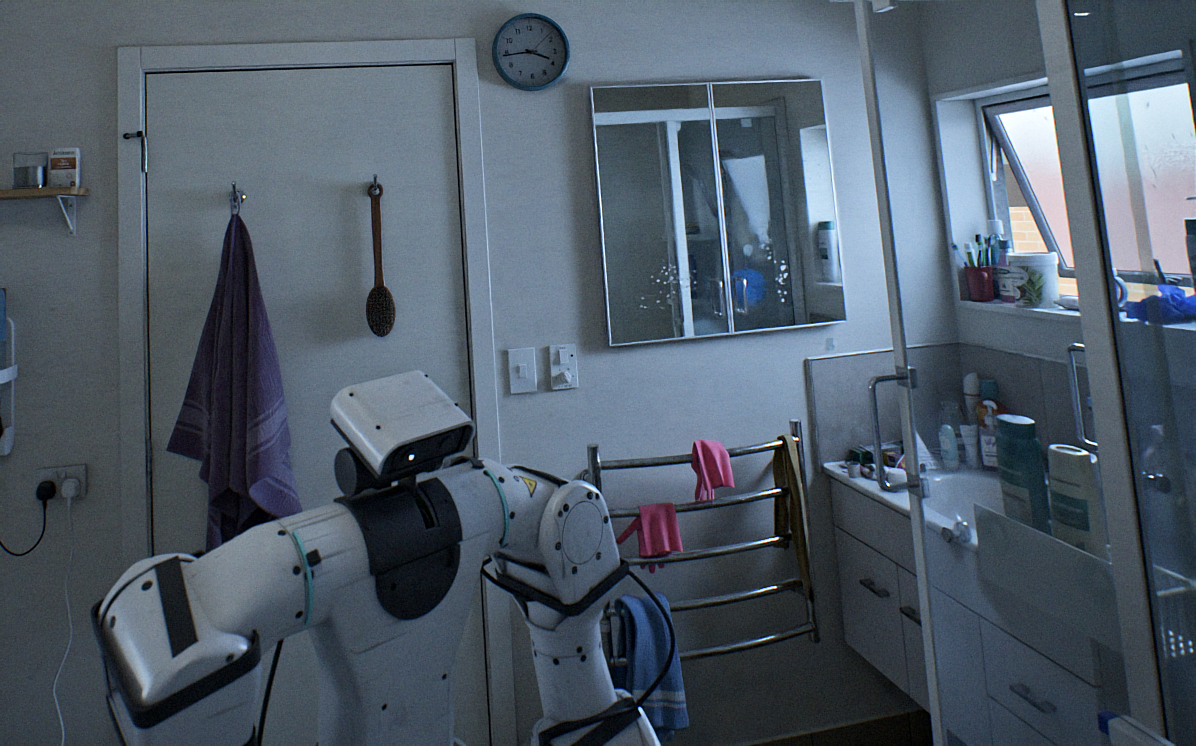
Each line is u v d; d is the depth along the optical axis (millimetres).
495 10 2375
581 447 2250
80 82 2152
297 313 2173
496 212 2297
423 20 2335
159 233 2140
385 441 798
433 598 836
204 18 2230
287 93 2246
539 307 2282
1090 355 951
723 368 2350
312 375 2158
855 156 2512
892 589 2071
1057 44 983
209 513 1978
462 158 2289
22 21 2147
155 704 652
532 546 947
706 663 2229
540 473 1013
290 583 748
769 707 2242
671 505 2139
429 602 833
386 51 2292
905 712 2299
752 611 2270
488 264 2262
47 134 2120
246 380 2033
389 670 810
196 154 2183
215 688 683
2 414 2002
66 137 2128
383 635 806
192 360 2112
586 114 2377
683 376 2326
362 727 799
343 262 2211
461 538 869
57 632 1969
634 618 2054
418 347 2215
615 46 2424
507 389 2237
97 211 2117
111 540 2018
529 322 2272
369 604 797
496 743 2097
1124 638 914
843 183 2493
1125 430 914
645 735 943
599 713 956
